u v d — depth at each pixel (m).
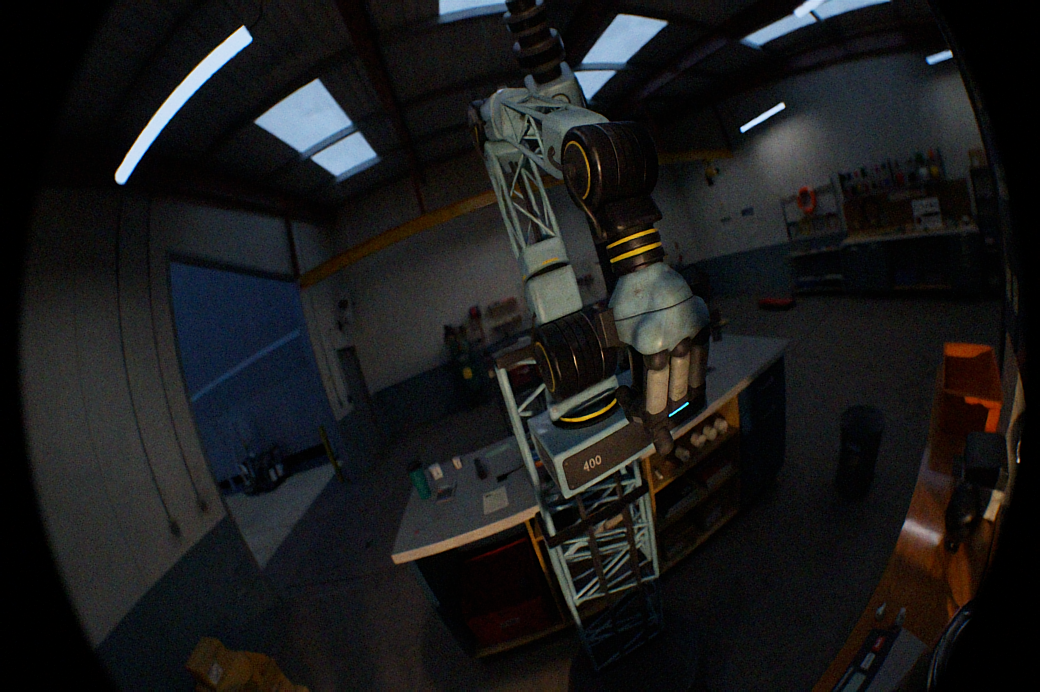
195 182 1.560
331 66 1.830
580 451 0.476
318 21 1.316
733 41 2.280
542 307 0.570
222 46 0.461
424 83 3.155
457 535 1.050
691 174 6.846
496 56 3.083
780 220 4.586
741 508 1.378
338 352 5.269
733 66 3.756
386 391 6.528
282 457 5.704
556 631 1.221
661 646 0.792
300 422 6.153
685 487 1.385
